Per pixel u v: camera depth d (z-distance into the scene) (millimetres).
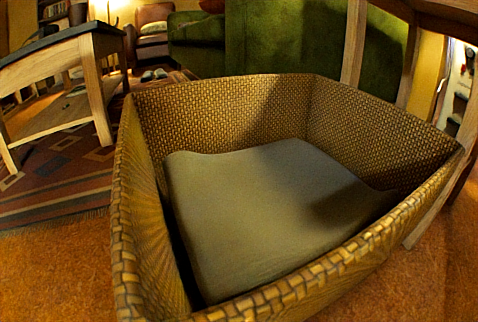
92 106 618
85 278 309
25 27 1460
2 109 1276
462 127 213
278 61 446
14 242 328
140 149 257
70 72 2208
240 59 438
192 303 209
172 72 1938
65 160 640
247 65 441
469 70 362
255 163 370
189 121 376
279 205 289
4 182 515
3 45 1299
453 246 333
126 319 59
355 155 384
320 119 454
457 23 276
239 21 388
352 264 82
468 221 384
